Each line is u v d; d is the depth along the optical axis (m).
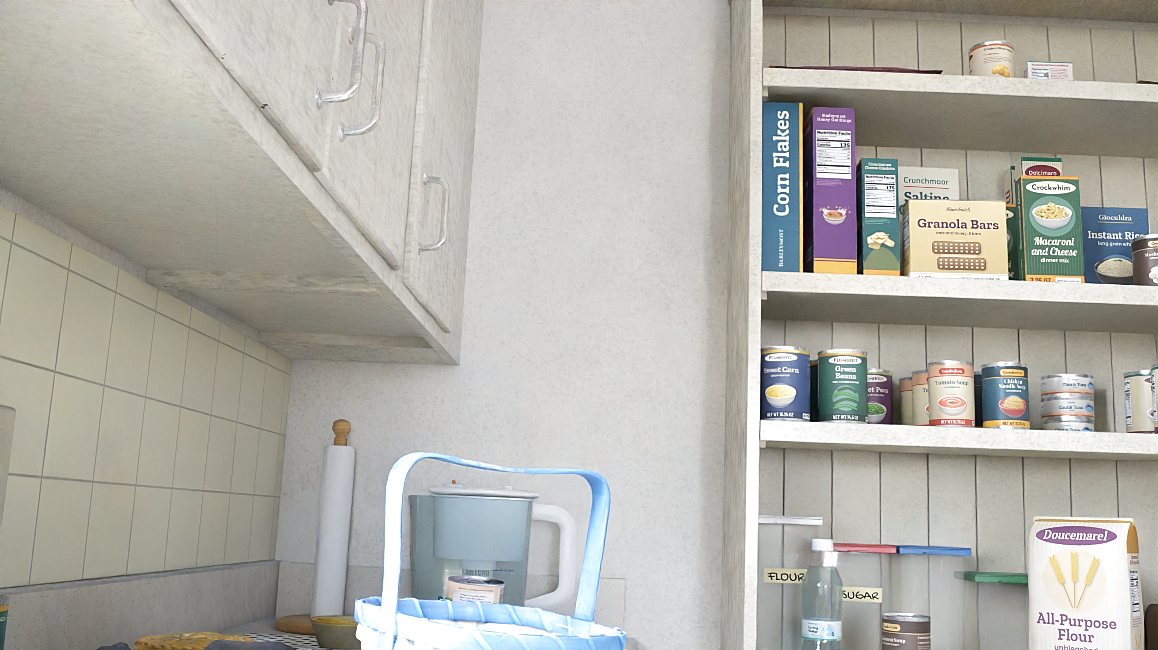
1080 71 1.871
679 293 1.831
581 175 1.878
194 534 1.409
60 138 0.802
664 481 1.771
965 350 1.782
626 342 1.818
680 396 1.797
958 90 1.584
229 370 1.524
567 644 0.705
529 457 1.786
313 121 0.841
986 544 1.720
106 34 0.617
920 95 1.627
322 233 0.986
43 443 1.014
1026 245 1.567
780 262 1.582
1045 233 1.568
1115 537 1.436
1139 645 1.428
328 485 1.653
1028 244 1.567
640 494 1.768
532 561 1.753
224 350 1.501
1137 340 1.775
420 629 0.676
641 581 1.741
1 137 0.804
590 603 0.823
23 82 0.693
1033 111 1.663
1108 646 1.408
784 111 1.627
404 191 1.220
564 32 1.932
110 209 0.997
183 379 1.357
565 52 1.924
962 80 1.586
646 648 1.720
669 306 1.827
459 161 1.640
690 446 1.780
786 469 1.755
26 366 0.979
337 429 1.680
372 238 1.089
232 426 1.544
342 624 1.396
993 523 1.726
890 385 1.707
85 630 1.083
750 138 1.582
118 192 0.940
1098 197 1.826
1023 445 1.479
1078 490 1.731
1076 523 1.495
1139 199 1.823
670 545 1.750
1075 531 1.478
